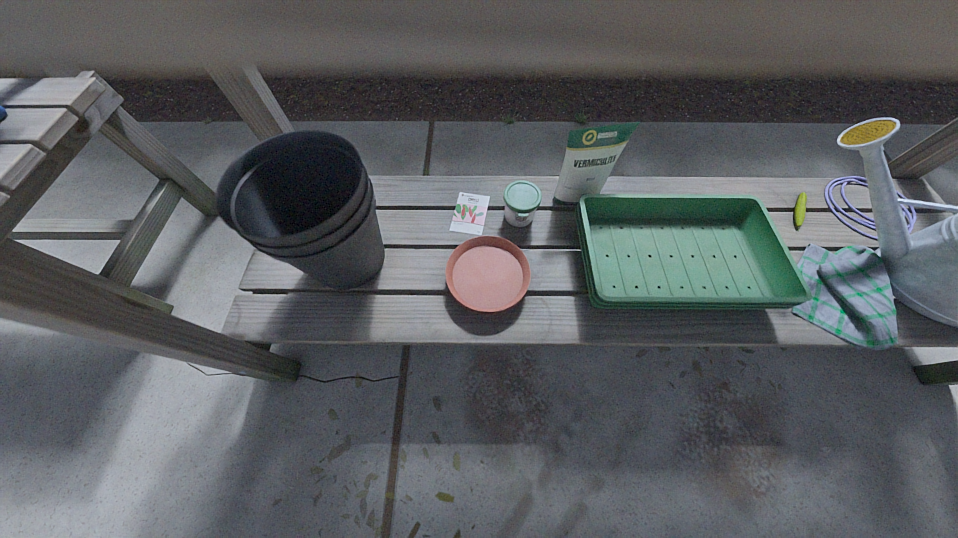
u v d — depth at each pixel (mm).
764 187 768
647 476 654
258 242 432
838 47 95
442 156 1105
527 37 94
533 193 666
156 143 787
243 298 634
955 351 772
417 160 1095
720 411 712
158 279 878
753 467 660
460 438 689
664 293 599
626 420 704
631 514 624
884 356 768
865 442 680
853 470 656
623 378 747
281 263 672
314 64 101
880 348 564
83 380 750
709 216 681
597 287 548
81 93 562
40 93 558
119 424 704
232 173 477
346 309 622
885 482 645
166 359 773
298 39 95
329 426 702
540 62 100
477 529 614
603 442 684
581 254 680
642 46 96
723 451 672
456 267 642
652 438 687
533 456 672
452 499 635
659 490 642
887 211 566
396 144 1134
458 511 628
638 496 638
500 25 91
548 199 753
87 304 341
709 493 639
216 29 93
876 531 607
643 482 649
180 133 1169
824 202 745
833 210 729
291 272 662
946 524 611
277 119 666
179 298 850
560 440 686
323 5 87
